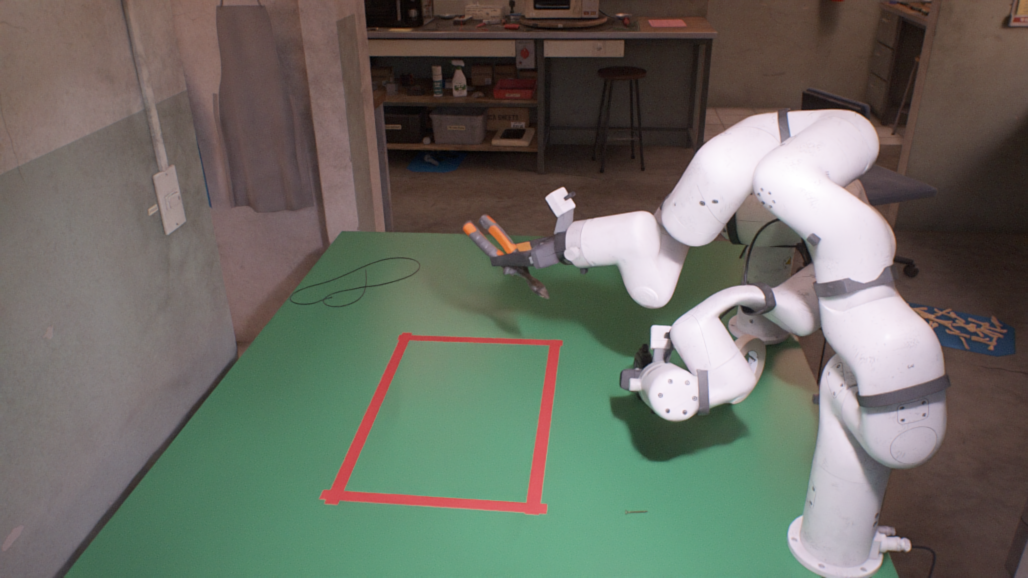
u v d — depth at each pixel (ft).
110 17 4.475
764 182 2.914
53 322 4.087
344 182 9.042
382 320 5.802
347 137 8.804
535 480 4.182
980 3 12.469
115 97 4.545
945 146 13.481
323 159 8.947
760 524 3.867
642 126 18.951
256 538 3.830
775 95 22.316
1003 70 12.862
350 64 8.754
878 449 3.019
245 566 3.670
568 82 18.803
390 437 4.536
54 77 4.034
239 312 10.732
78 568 3.673
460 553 3.723
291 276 10.404
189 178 5.396
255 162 9.507
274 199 9.739
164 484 4.196
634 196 15.997
